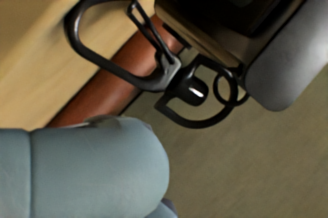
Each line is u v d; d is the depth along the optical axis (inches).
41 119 9.80
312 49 6.07
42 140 4.00
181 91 5.95
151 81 5.88
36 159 3.96
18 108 7.35
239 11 6.50
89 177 4.00
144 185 4.08
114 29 8.62
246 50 6.17
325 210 16.54
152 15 10.95
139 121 4.24
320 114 16.11
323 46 6.09
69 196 3.99
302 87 6.14
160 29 10.70
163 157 4.21
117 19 8.14
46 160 3.96
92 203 4.03
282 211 16.74
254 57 6.01
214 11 6.76
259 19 6.00
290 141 16.36
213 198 16.99
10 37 5.40
